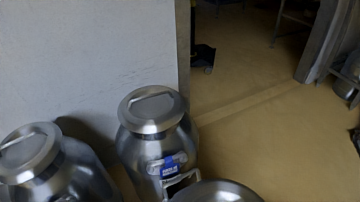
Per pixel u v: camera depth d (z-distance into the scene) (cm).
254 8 346.4
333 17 122.4
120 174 108.7
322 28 128.4
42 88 68.6
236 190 40.1
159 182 67.7
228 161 111.3
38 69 63.8
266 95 154.3
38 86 67.5
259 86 163.8
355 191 87.3
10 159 49.7
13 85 62.7
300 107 141.3
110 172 109.9
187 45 85.3
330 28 129.8
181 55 87.3
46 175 51.3
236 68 187.6
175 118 58.6
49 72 66.3
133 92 68.6
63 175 55.2
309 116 133.6
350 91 136.2
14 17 50.7
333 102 142.9
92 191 62.5
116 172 109.8
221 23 287.0
